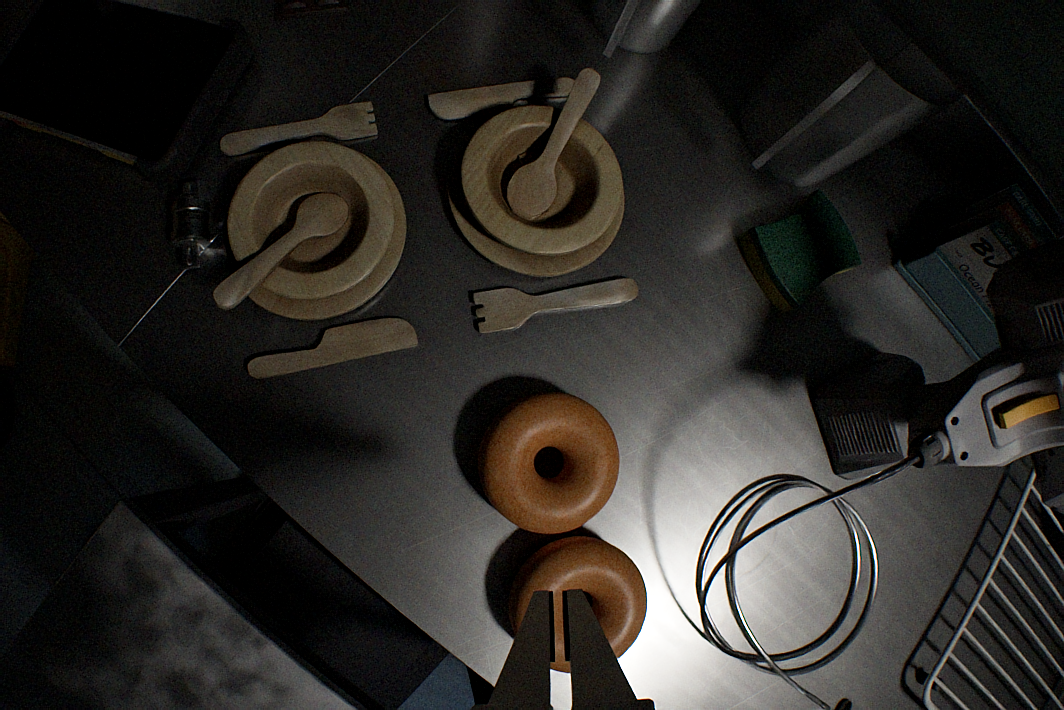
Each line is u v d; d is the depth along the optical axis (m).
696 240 0.445
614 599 0.366
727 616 0.401
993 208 0.356
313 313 0.417
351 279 0.398
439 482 0.414
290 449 0.415
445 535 0.408
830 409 0.407
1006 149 0.377
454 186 0.433
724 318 0.436
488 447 0.383
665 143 0.457
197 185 0.426
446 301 0.433
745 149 0.458
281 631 0.450
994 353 0.285
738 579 0.406
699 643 0.398
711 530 0.411
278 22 0.467
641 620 0.364
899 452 0.348
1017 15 0.300
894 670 0.393
